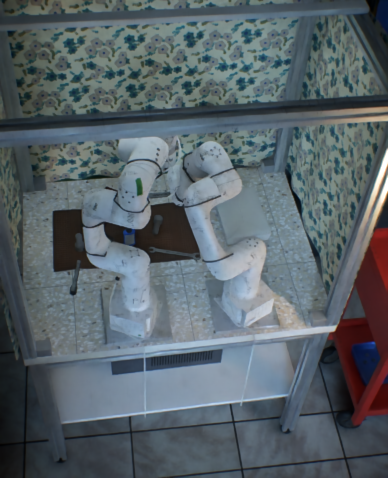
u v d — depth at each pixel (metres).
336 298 1.971
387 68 1.522
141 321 1.955
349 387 2.578
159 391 2.505
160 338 2.011
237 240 2.252
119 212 1.687
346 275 1.889
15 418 2.664
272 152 2.501
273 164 2.476
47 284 2.136
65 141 1.374
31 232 2.267
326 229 2.169
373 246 2.323
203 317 2.083
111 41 2.031
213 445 2.629
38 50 2.023
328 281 2.149
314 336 2.138
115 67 2.102
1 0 1.870
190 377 2.548
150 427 2.665
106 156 2.378
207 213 1.815
